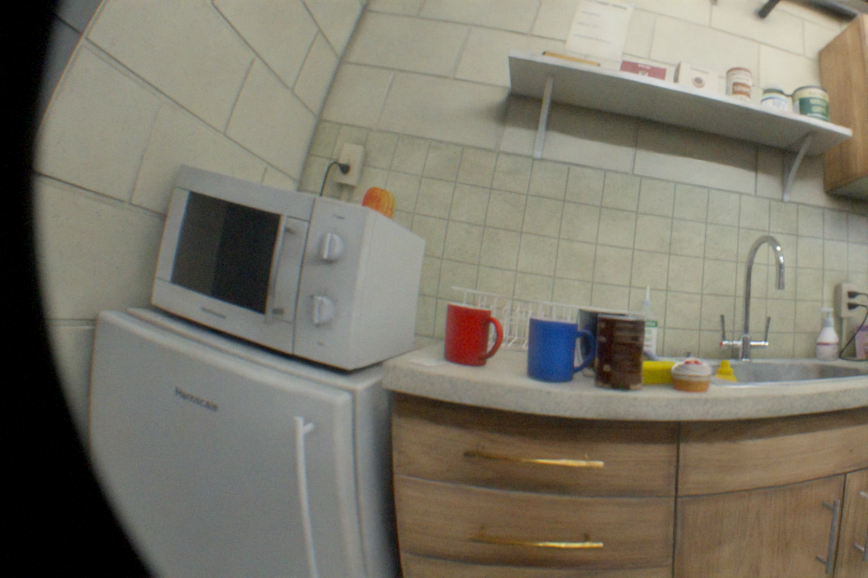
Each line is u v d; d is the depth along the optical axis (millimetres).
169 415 218
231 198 404
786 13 1714
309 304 427
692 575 543
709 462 617
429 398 482
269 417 305
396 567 422
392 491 488
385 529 423
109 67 200
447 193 1050
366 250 516
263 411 303
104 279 212
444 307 974
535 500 498
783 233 1433
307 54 784
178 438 216
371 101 1001
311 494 300
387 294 611
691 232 1308
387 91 1033
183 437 222
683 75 1266
